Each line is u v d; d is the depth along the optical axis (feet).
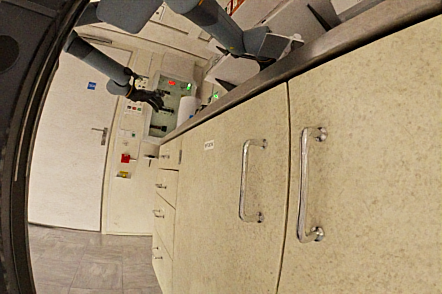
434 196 0.233
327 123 0.562
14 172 0.534
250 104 0.998
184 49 6.071
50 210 3.781
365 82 0.443
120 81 1.903
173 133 2.415
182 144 2.058
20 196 0.637
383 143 0.381
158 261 2.463
